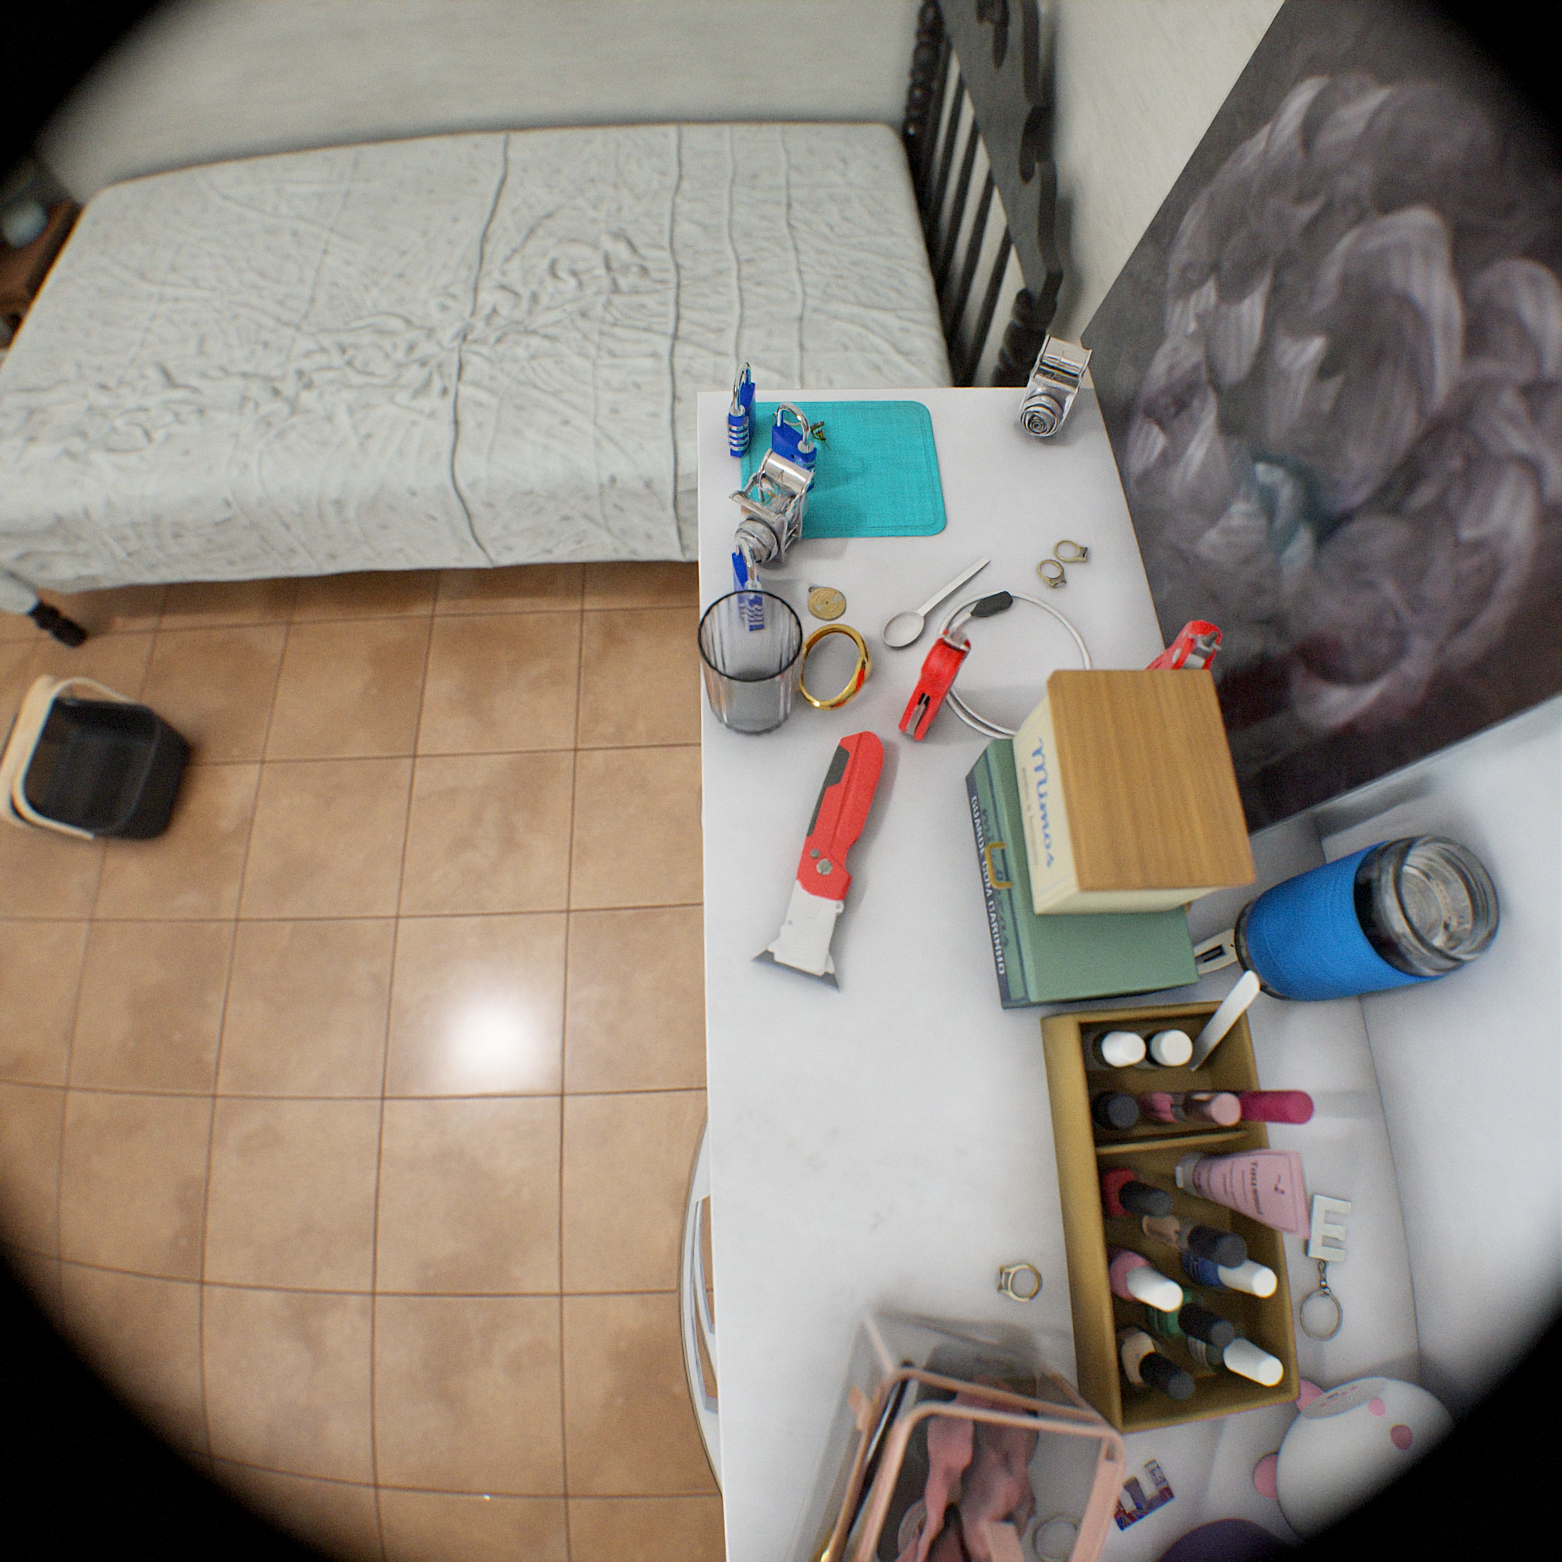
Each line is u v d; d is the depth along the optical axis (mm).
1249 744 540
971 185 1524
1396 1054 497
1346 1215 482
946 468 694
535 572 1819
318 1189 1331
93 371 1382
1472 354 374
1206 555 586
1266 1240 437
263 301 1451
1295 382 497
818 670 616
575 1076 1429
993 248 1423
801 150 1665
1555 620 338
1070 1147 469
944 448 702
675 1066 1442
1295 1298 463
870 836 568
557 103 1677
